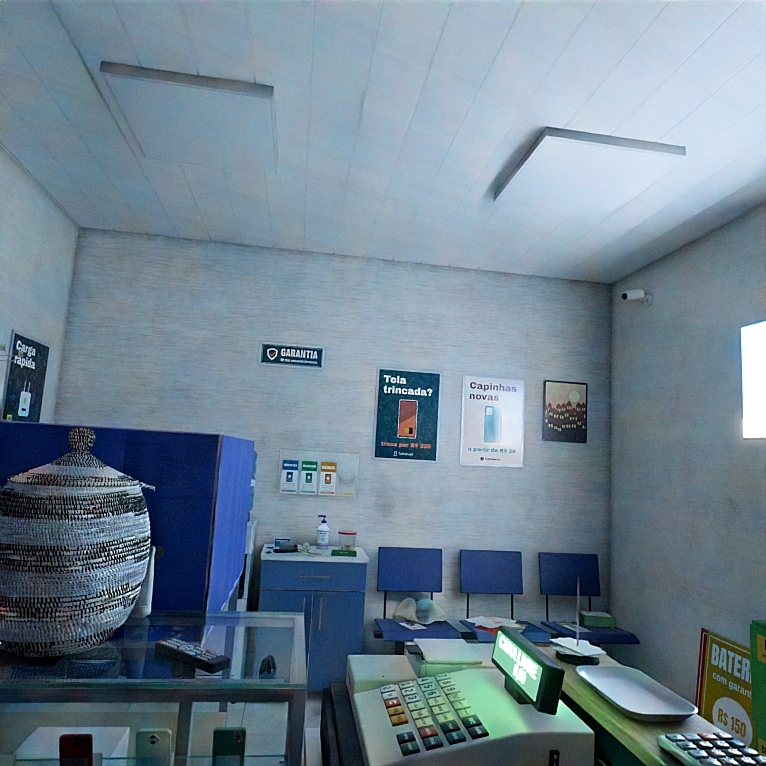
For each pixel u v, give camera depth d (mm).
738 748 731
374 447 3802
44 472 1200
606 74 1984
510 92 2108
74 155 2766
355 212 3231
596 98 2114
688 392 3292
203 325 3737
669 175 2631
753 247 2890
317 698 3269
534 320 4089
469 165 2645
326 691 1020
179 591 1623
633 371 3854
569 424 4025
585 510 3978
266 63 2027
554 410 4021
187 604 1620
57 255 3409
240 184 2968
